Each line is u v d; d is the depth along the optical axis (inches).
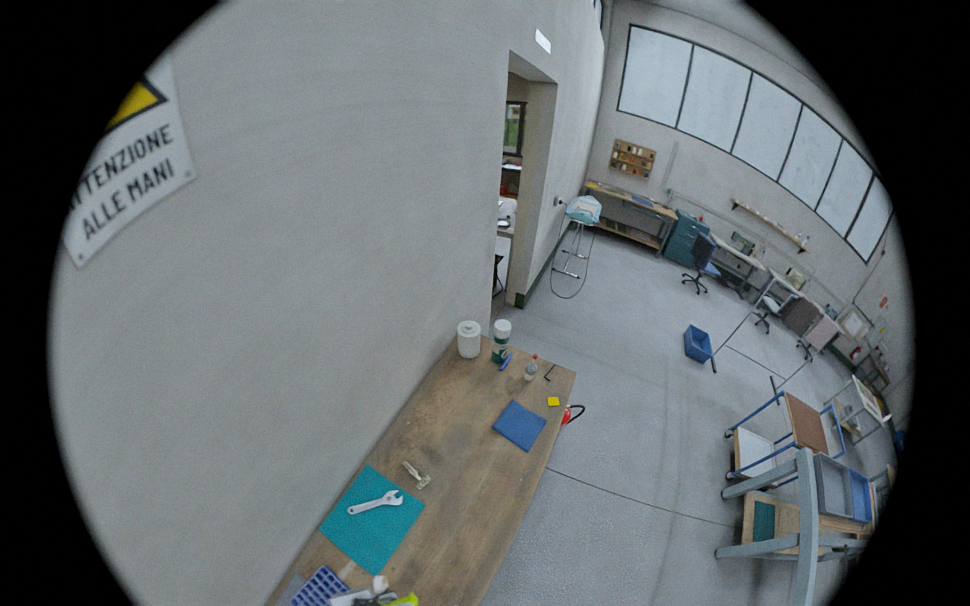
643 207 131.94
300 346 17.79
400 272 26.63
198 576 7.86
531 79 42.03
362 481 30.54
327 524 25.80
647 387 81.38
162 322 7.02
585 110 81.25
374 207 19.30
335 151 13.21
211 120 5.01
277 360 15.97
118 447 4.20
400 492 30.13
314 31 5.73
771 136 60.83
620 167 138.77
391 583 22.00
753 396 76.87
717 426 69.33
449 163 25.40
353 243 19.06
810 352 98.60
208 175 6.66
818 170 47.28
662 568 42.09
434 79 16.25
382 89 12.97
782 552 27.06
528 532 52.72
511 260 90.92
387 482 30.86
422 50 12.88
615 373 85.31
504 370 44.17
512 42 20.89
